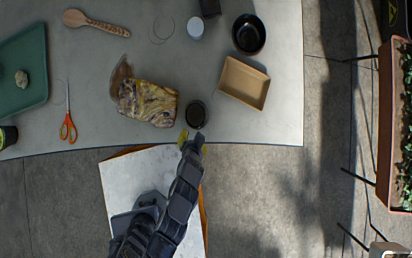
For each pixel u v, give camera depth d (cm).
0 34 100.8
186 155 67.7
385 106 121.2
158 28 101.1
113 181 128.6
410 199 115.6
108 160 126.3
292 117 107.2
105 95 108.2
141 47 103.2
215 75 105.0
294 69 102.5
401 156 119.0
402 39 103.4
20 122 111.2
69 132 111.4
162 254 63.3
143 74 105.8
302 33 98.6
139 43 102.8
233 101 107.1
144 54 103.9
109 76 106.3
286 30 98.8
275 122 108.1
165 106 96.1
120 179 128.2
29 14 99.0
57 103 109.2
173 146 123.9
